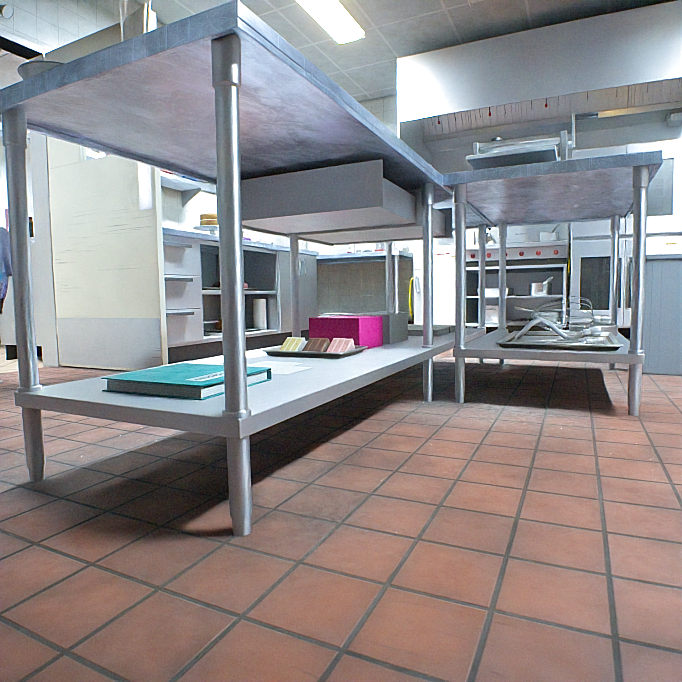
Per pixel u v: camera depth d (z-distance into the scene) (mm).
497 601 668
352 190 1553
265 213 1702
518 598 673
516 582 712
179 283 3245
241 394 849
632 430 1498
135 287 2825
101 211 2898
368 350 1907
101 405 988
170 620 636
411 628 616
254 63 898
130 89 993
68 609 657
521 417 1694
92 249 2961
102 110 1098
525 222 2928
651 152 1560
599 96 4301
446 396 2078
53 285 3167
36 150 3132
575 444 1372
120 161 2795
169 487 1104
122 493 1069
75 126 1192
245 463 862
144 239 2761
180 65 897
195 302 3388
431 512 957
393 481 1125
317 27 4076
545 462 1230
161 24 3924
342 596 688
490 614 640
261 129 1258
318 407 1908
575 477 1122
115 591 701
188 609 660
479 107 4084
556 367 2852
